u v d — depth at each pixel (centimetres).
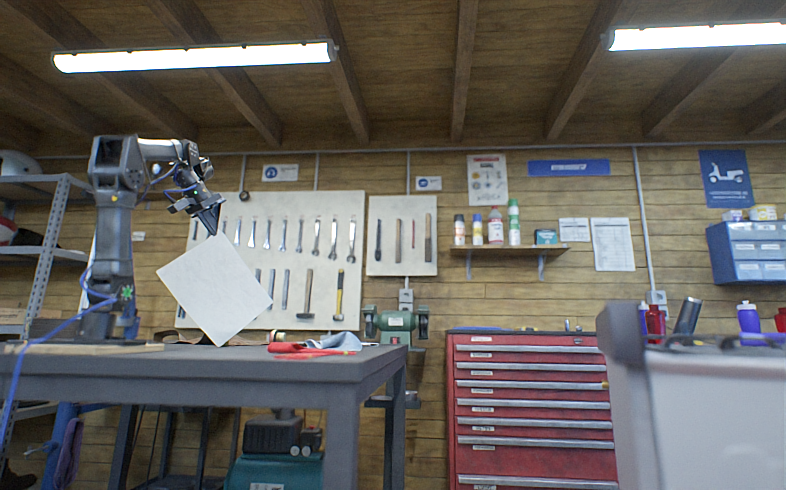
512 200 220.0
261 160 254.3
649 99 226.7
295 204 239.9
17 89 203.6
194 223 242.1
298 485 177.7
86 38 178.6
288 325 222.4
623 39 150.5
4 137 250.4
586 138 240.5
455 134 236.6
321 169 249.5
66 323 71.3
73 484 215.2
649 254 218.4
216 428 216.4
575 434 158.3
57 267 247.4
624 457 67.7
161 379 68.5
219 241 117.0
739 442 42.2
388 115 247.5
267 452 185.8
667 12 165.7
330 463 63.0
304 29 178.0
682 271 217.2
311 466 183.4
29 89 209.6
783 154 228.6
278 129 250.9
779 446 40.8
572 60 192.7
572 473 155.1
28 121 261.1
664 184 229.8
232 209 242.4
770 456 40.9
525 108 237.6
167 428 213.9
